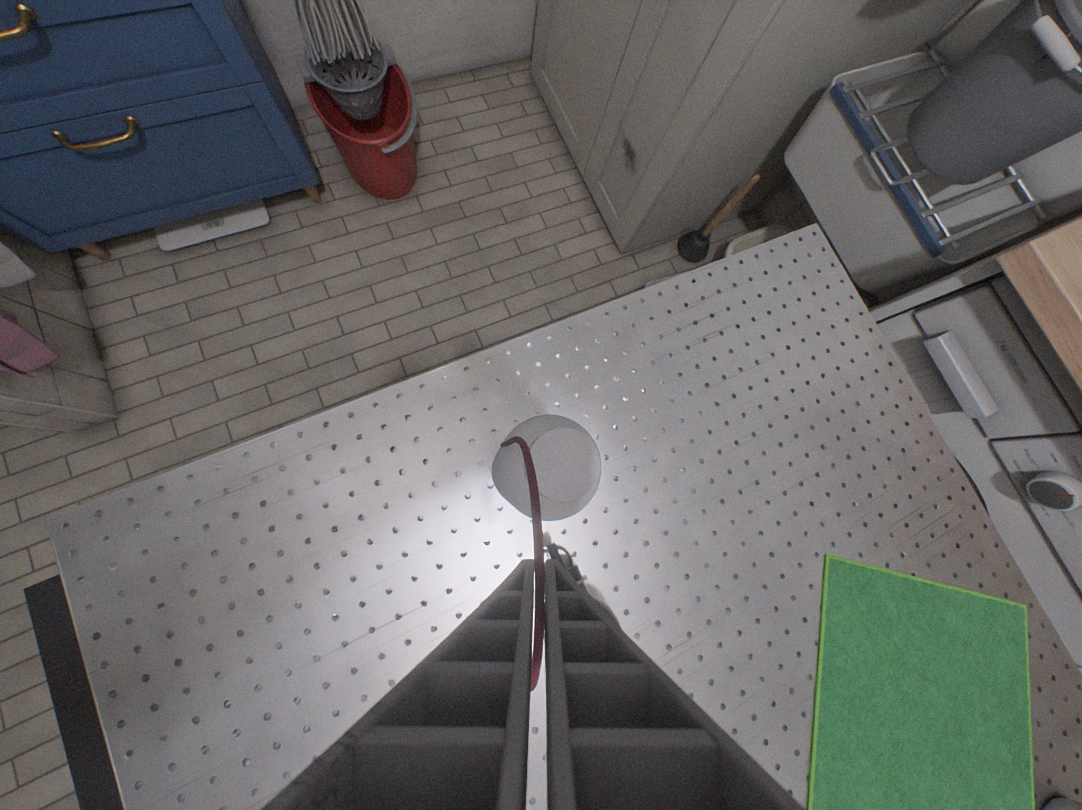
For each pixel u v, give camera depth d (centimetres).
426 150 138.9
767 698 42.7
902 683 45.0
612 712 7.0
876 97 100.5
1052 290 47.1
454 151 140.6
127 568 36.7
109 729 34.2
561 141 148.0
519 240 137.2
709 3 77.7
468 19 132.2
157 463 107.7
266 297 121.0
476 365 45.4
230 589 37.5
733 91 83.3
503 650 8.6
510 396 45.2
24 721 93.2
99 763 33.9
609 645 8.5
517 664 7.2
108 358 111.1
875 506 49.2
